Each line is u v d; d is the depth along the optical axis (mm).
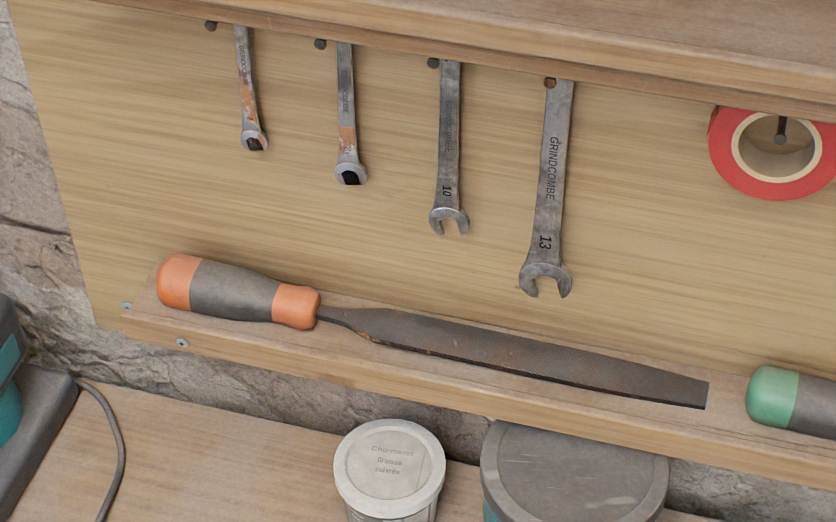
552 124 668
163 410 972
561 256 751
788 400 734
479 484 927
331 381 793
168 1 602
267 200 784
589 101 669
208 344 800
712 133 630
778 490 915
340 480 858
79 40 733
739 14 581
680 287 743
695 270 731
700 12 582
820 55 561
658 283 746
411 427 886
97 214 834
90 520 909
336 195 765
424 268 789
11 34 812
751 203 687
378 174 744
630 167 692
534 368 772
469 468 936
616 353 791
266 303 792
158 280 800
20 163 887
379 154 733
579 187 711
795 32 572
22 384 953
